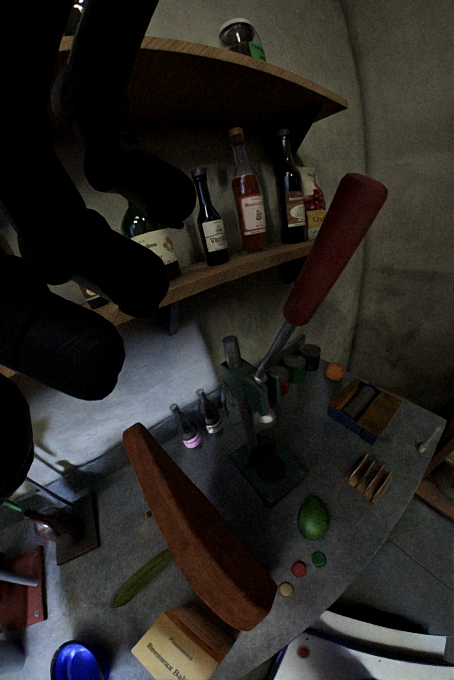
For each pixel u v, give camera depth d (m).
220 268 0.325
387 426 0.496
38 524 0.306
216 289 0.537
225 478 0.493
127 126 0.054
